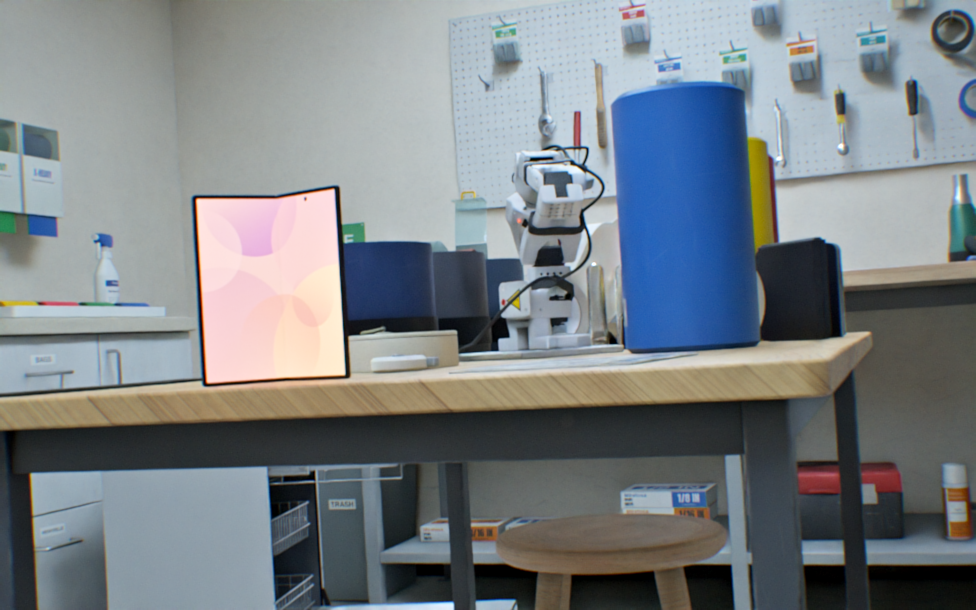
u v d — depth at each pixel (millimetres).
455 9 4066
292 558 3177
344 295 988
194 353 4396
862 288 3310
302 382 974
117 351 3158
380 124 4156
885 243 3622
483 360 1426
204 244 1002
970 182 3545
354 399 896
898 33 3589
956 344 3558
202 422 980
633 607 3450
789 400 829
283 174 4277
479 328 1568
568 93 3918
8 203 3378
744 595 3108
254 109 4315
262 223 1026
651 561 1592
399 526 3880
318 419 946
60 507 2961
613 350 1448
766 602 828
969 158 3526
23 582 1045
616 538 1686
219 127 4361
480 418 902
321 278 1002
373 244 1333
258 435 963
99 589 3081
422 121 4105
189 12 4401
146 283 4178
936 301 3519
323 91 4226
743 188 1285
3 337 2811
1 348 2802
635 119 1283
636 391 828
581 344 1453
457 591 2084
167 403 949
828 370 800
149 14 4299
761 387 800
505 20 3933
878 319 3628
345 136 4199
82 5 3942
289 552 3178
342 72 4202
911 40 3577
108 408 966
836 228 3667
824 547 3115
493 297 1739
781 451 825
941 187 3570
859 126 3625
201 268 1000
